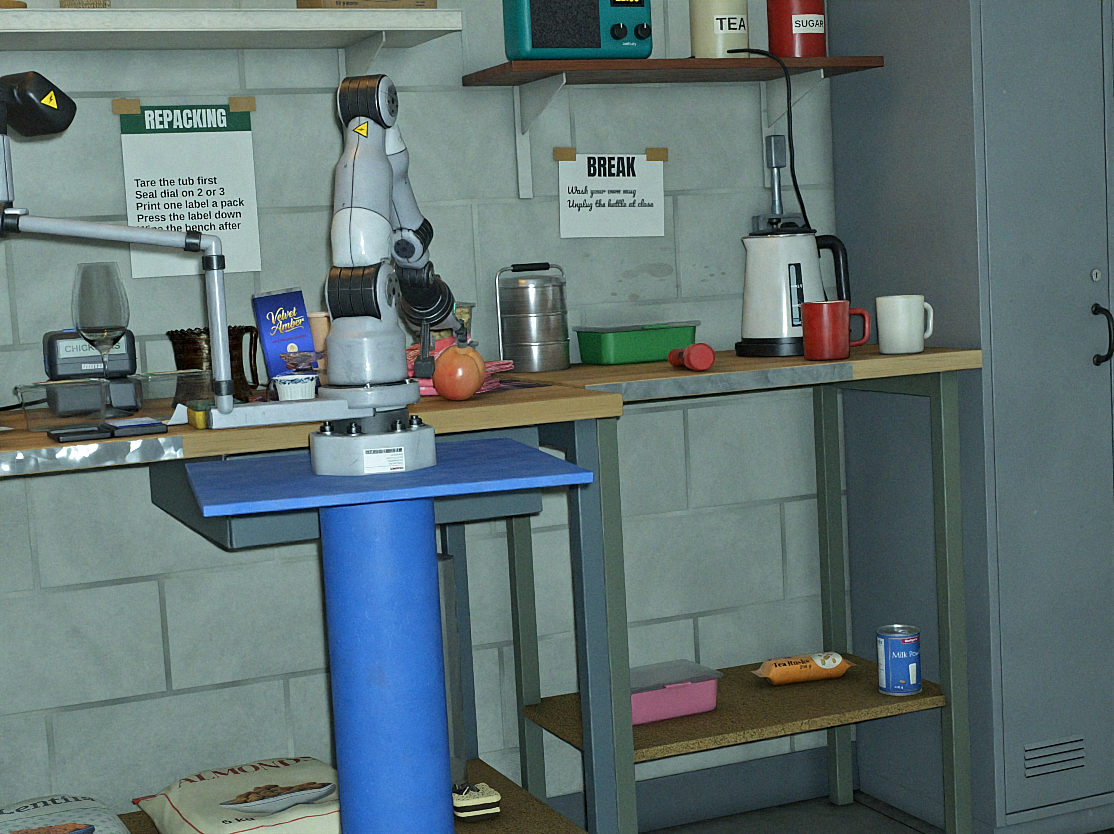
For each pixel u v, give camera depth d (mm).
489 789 2824
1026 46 3043
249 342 3009
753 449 3410
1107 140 3124
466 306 3159
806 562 3474
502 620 3228
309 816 2521
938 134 3107
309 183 3032
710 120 3325
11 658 2891
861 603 3474
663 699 3016
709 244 3342
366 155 2081
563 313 3085
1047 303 3097
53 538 2904
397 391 2058
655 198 3288
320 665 3098
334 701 2115
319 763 2759
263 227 3005
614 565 2801
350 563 2063
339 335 2063
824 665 3226
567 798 3299
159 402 2851
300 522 2370
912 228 3204
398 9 2796
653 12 3264
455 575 3109
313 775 2702
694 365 2851
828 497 3399
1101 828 3238
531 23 2995
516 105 3163
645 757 2868
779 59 3084
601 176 3242
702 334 3349
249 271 3001
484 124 3149
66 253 2881
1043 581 3135
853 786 3547
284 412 2033
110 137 2896
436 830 2110
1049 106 3070
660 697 3013
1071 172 3098
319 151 3035
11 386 2861
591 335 3152
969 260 3058
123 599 2955
